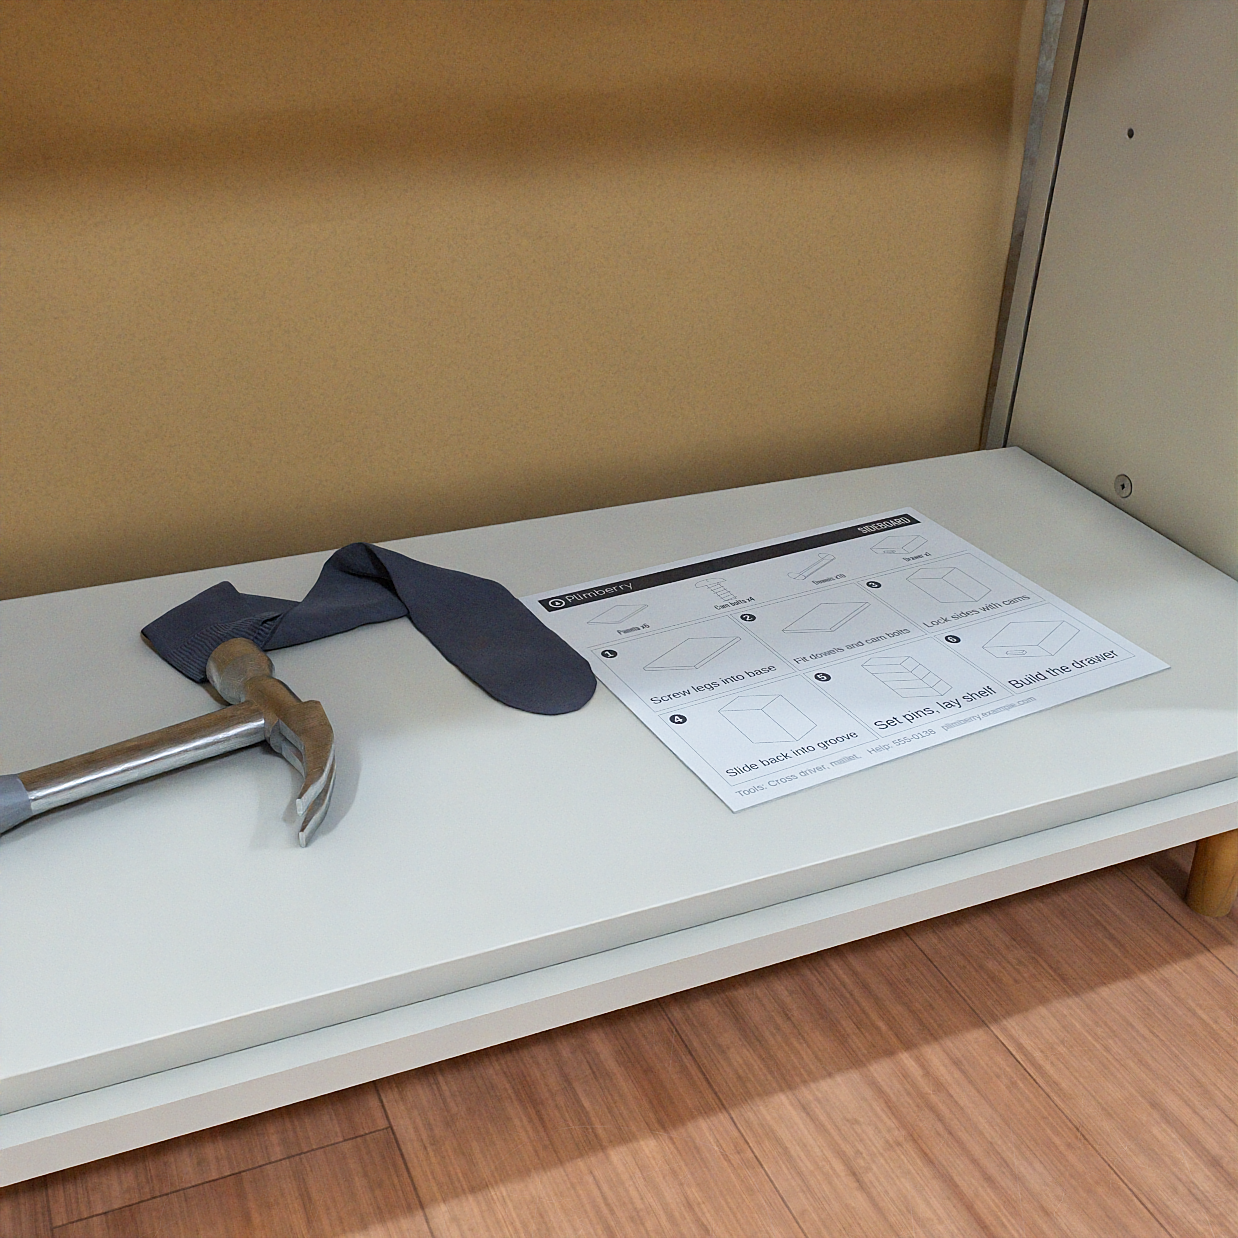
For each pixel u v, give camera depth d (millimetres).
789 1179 668
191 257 791
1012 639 791
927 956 800
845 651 773
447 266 852
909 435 1048
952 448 1070
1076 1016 765
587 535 881
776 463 1011
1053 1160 683
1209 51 818
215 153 772
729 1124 694
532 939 575
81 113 737
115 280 780
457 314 868
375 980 552
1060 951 808
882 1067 729
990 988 780
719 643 775
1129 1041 751
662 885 605
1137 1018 765
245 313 816
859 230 955
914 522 913
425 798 650
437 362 876
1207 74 822
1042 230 972
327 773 630
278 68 766
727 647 771
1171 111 851
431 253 845
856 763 684
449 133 818
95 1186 649
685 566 849
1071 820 681
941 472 985
